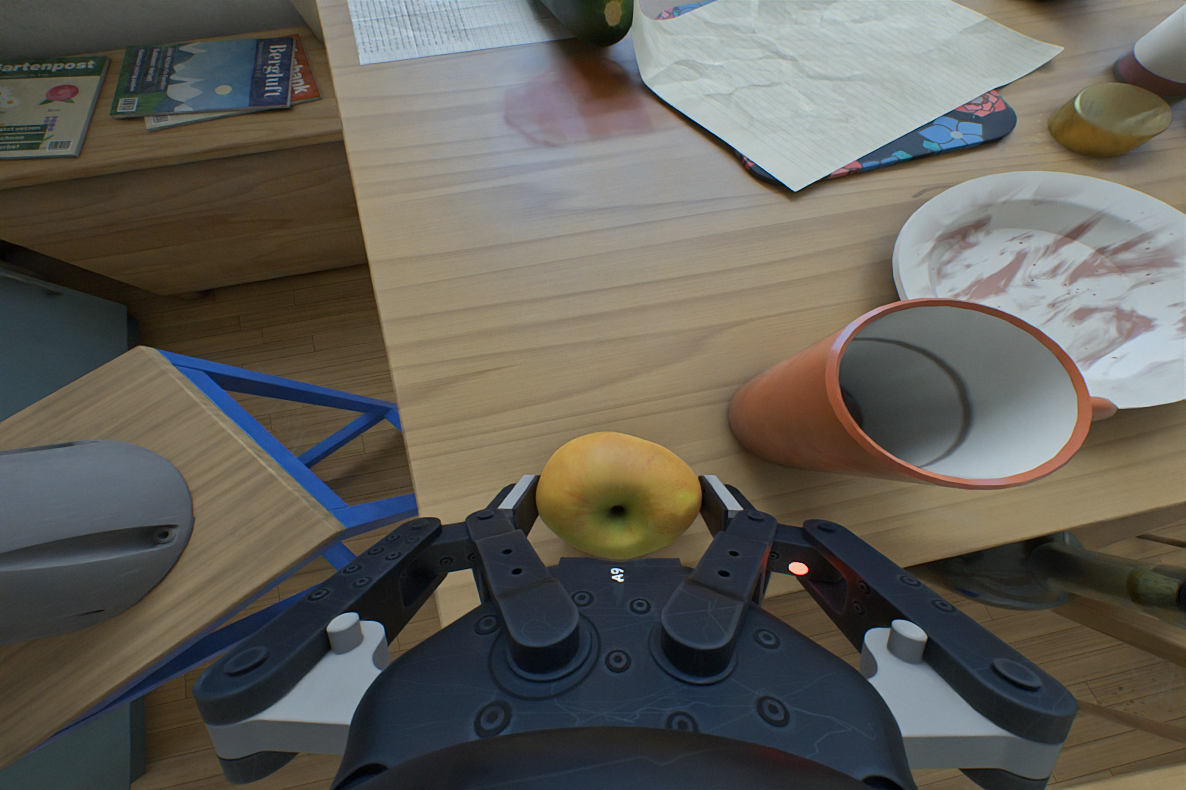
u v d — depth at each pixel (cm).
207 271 91.7
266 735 5.5
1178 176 24.0
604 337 20.9
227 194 71.6
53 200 65.9
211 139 61.2
